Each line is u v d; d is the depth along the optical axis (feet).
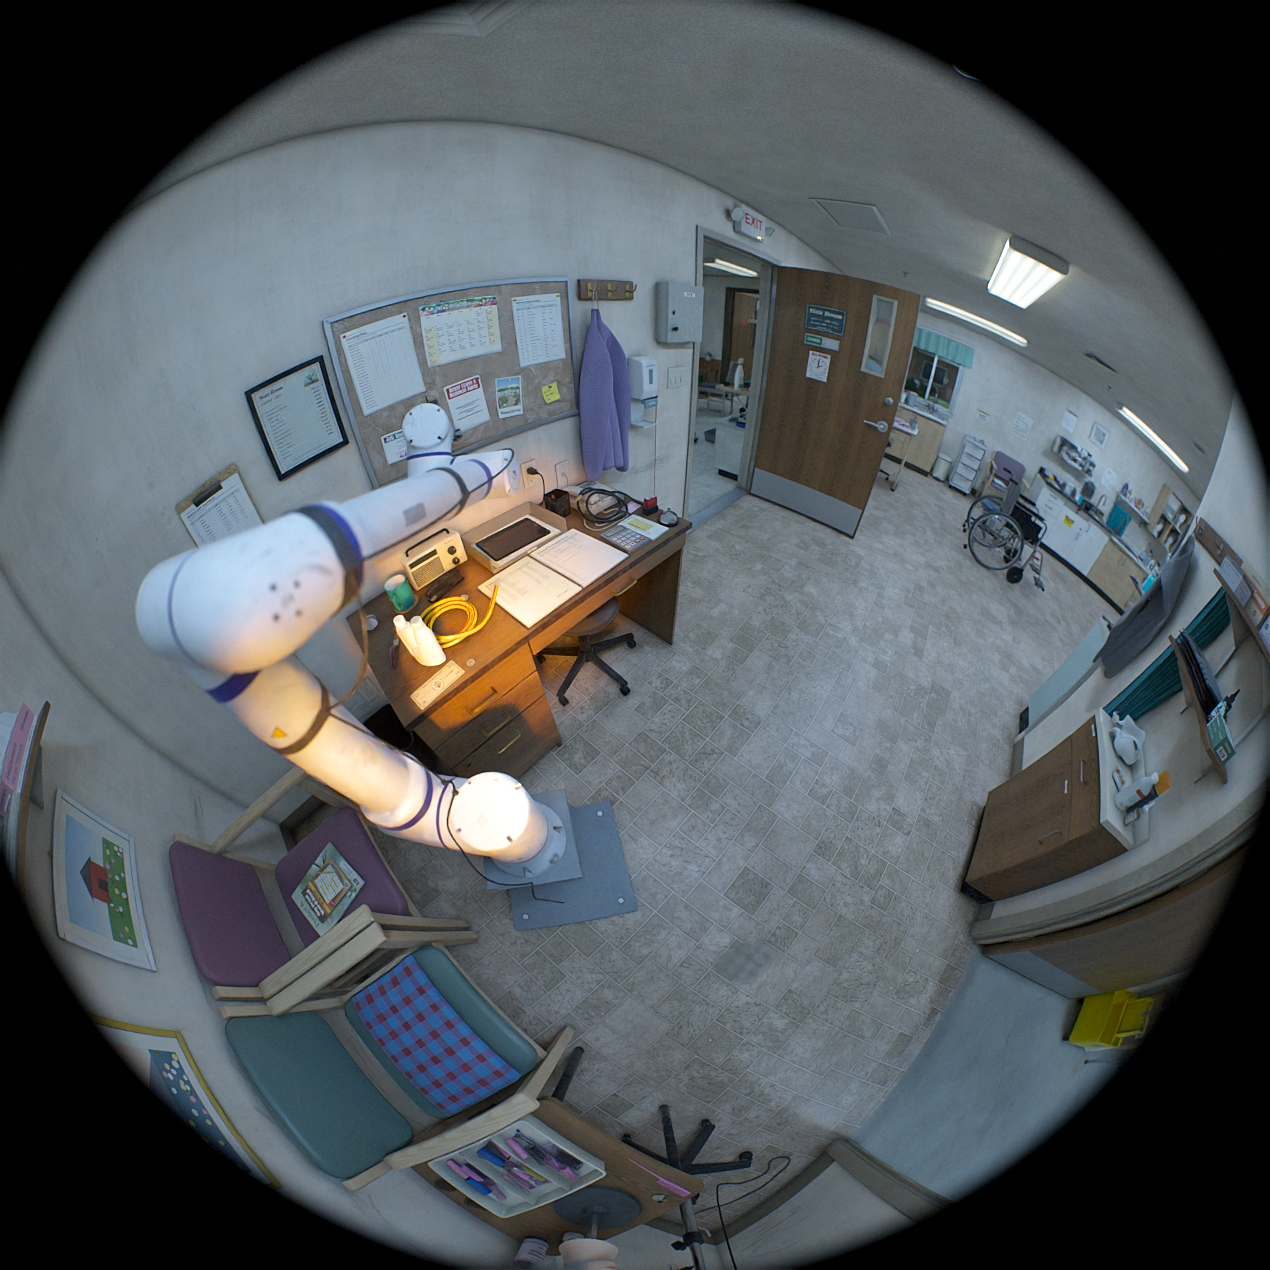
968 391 9.784
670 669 6.134
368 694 4.356
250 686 0.872
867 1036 2.103
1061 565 8.986
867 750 4.936
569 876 2.493
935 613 6.929
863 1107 1.268
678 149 1.958
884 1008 2.326
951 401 10.853
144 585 0.535
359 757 1.446
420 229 1.760
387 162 0.925
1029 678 5.473
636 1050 2.450
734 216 3.700
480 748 3.702
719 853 4.146
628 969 3.194
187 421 1.283
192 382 1.131
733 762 4.998
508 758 4.224
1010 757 4.375
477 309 2.792
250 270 0.909
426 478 1.489
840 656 6.204
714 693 5.795
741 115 0.995
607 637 6.631
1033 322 3.137
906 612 6.954
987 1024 1.445
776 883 3.805
